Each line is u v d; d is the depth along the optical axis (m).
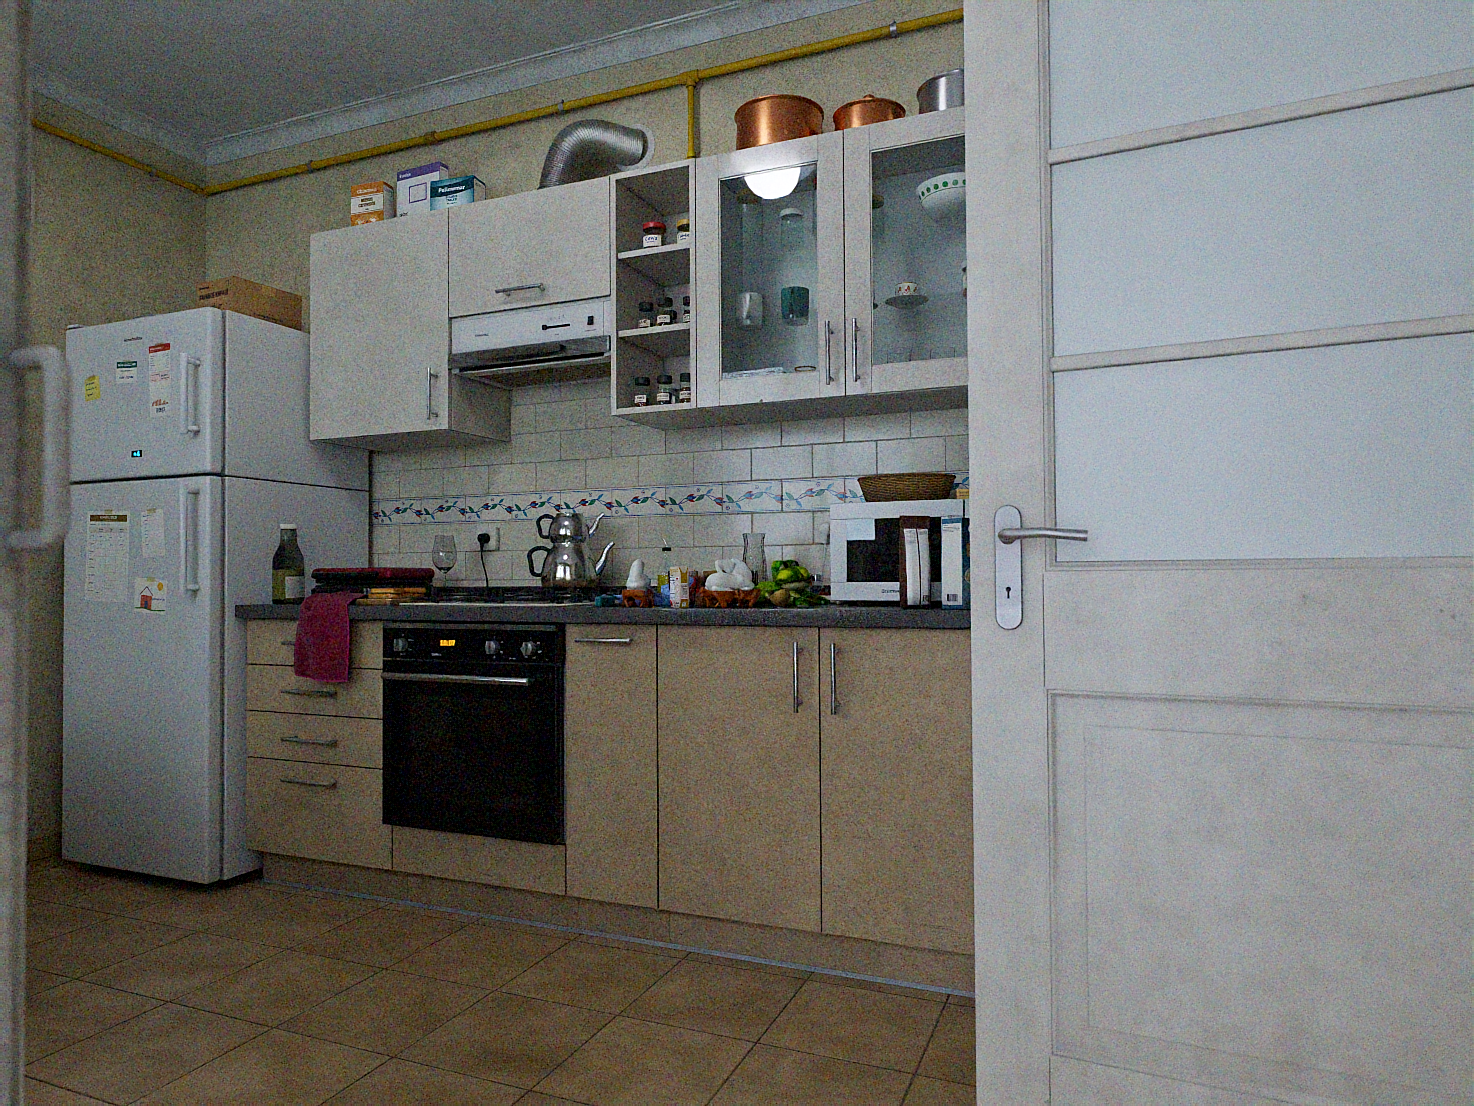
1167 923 1.416
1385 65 1.324
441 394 3.044
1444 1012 1.267
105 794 3.090
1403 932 1.288
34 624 3.314
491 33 3.117
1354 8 1.341
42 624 3.338
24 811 0.570
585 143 3.017
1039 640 1.499
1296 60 1.371
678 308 3.066
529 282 2.918
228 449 2.994
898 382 2.464
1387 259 1.319
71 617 3.171
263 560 3.109
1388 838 1.297
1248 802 1.372
